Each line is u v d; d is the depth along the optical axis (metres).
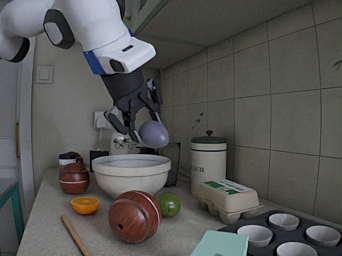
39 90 1.025
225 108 0.759
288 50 0.518
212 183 0.563
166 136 0.475
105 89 1.171
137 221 0.357
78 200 0.519
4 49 0.573
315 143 0.455
